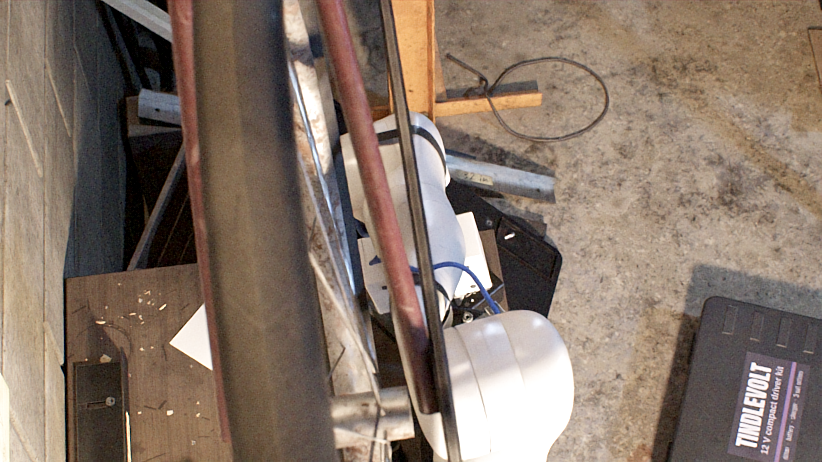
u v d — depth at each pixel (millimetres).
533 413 1074
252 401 605
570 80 3177
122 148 2777
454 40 3237
